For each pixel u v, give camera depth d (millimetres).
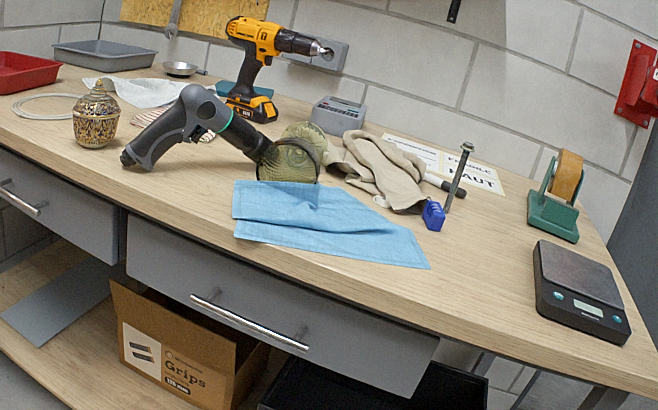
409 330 541
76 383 975
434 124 1185
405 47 1141
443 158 1071
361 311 555
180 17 1286
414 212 713
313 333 584
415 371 556
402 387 571
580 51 991
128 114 827
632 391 437
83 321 1184
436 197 809
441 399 1158
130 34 1378
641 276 1251
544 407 1521
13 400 1040
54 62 927
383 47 1158
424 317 493
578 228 873
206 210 559
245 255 539
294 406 1131
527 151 1126
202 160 702
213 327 1250
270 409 876
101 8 1370
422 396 1173
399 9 1110
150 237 620
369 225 601
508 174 1114
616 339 477
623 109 991
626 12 906
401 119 1208
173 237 606
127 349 1060
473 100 1131
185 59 1346
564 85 1037
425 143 1168
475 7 1047
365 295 506
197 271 612
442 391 1148
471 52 1092
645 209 1186
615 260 1271
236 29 914
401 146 1067
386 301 501
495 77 1093
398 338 547
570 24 977
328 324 572
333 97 1169
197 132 635
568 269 596
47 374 959
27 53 1130
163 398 1038
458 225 715
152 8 1304
